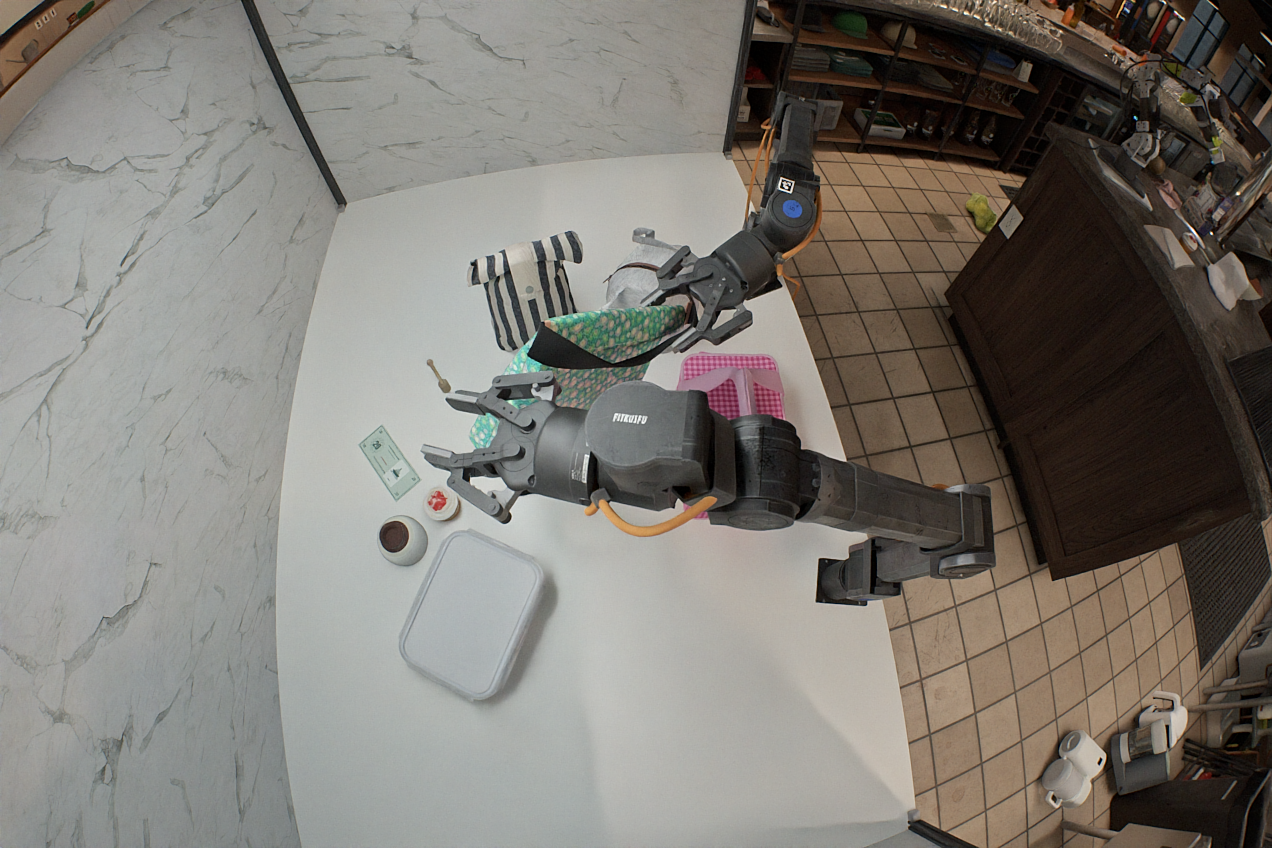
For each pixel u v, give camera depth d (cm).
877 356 183.5
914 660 134.3
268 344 85.4
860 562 67.4
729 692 72.1
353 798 60.9
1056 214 116.3
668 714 70.6
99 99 32.5
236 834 41.8
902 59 205.2
